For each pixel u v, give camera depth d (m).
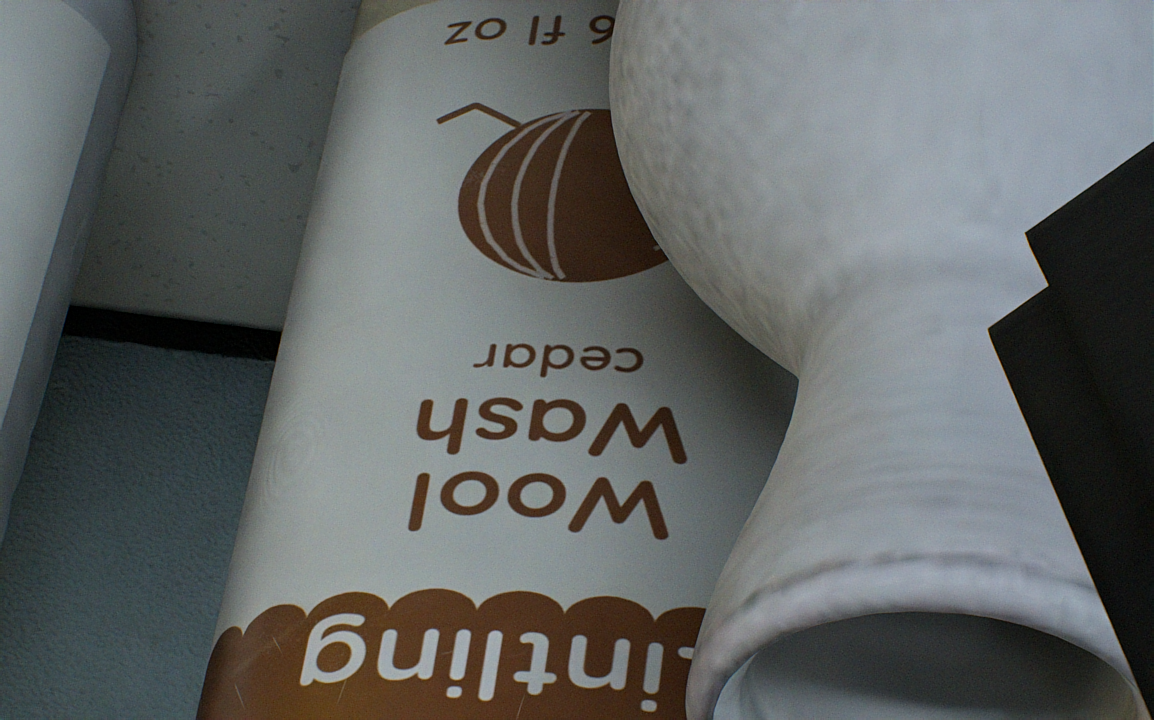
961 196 0.277
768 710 0.273
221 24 0.422
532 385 0.349
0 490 0.368
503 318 0.355
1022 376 0.074
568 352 0.351
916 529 0.250
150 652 0.452
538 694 0.323
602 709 0.322
